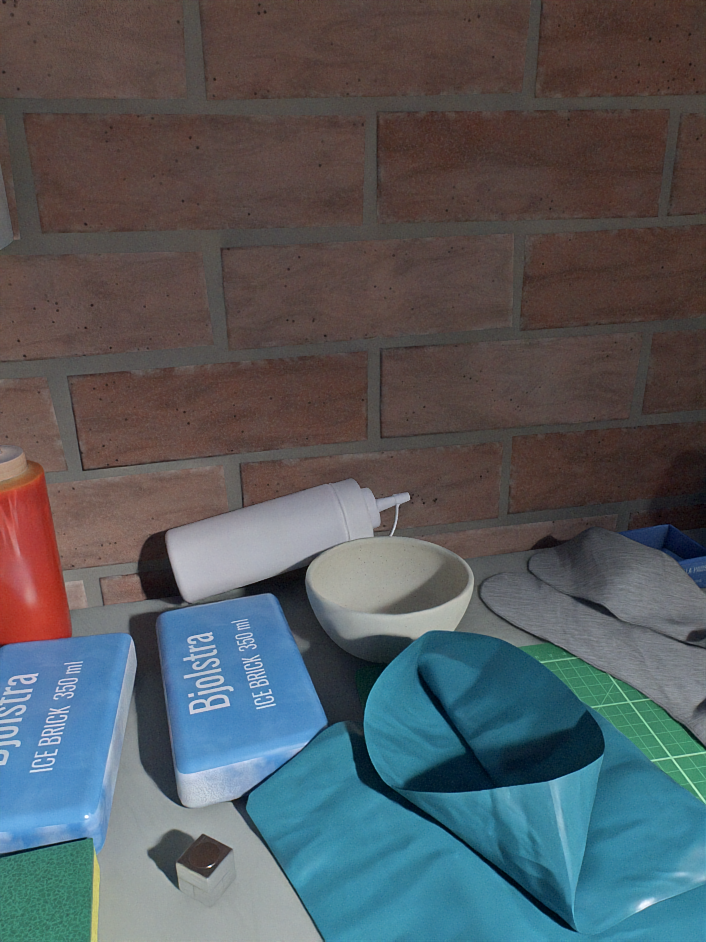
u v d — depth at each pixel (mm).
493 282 610
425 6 526
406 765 420
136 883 385
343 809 399
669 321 661
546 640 560
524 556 682
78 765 413
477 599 619
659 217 624
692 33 571
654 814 388
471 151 568
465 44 541
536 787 346
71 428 582
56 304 545
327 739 426
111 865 395
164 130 519
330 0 512
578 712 420
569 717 423
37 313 544
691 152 606
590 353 652
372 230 577
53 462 585
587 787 359
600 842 382
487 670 467
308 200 557
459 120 558
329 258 575
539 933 343
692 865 367
